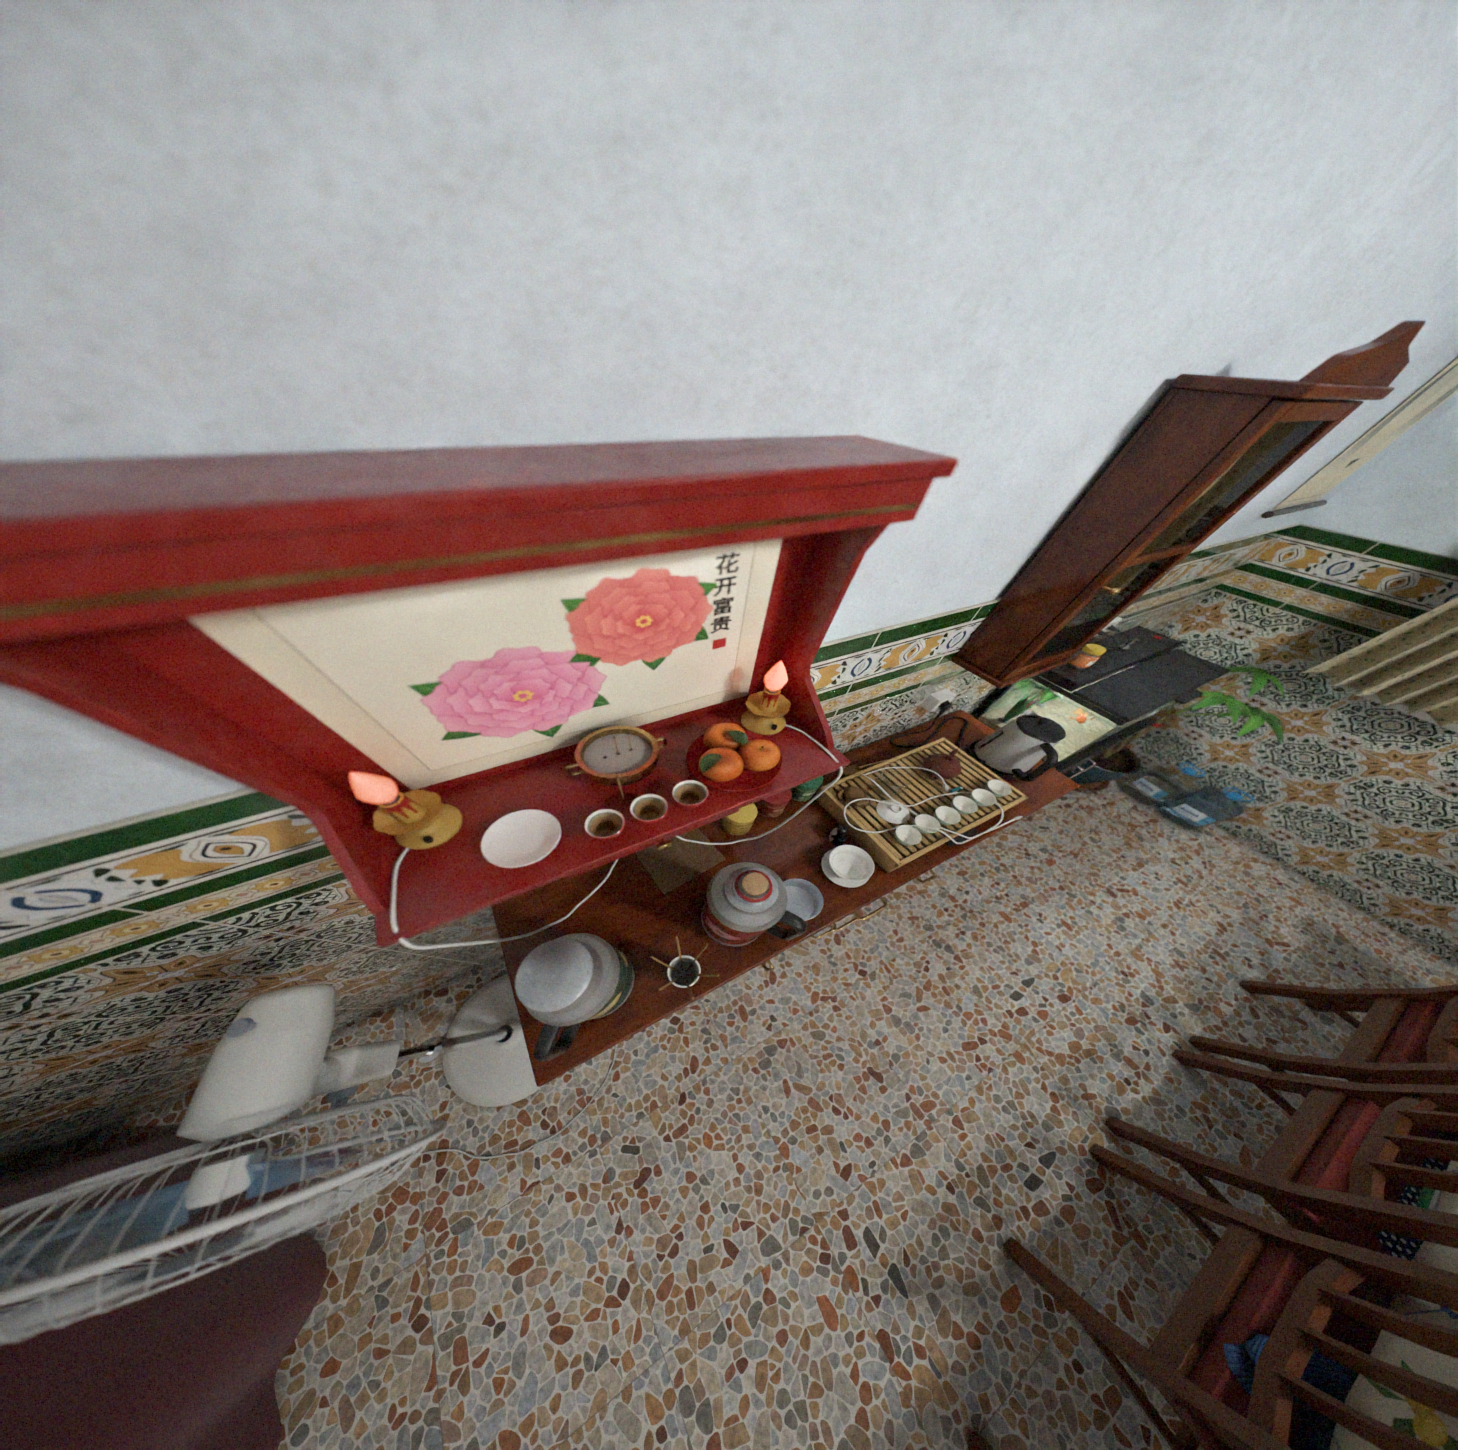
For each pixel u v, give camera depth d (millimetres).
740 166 257
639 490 258
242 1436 776
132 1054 836
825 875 991
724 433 380
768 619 587
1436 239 593
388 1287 965
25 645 239
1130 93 311
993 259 361
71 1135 1044
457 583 361
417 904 462
